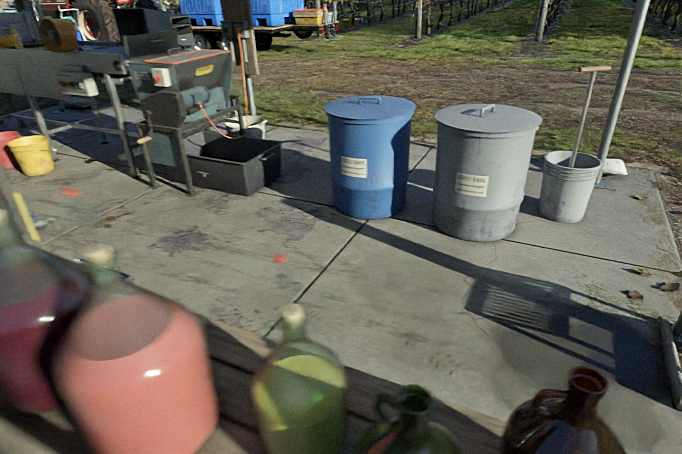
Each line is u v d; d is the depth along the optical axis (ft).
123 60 9.948
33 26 16.637
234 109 11.377
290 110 16.939
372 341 6.138
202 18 30.127
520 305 6.698
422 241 8.406
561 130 13.926
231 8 12.398
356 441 2.683
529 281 7.210
